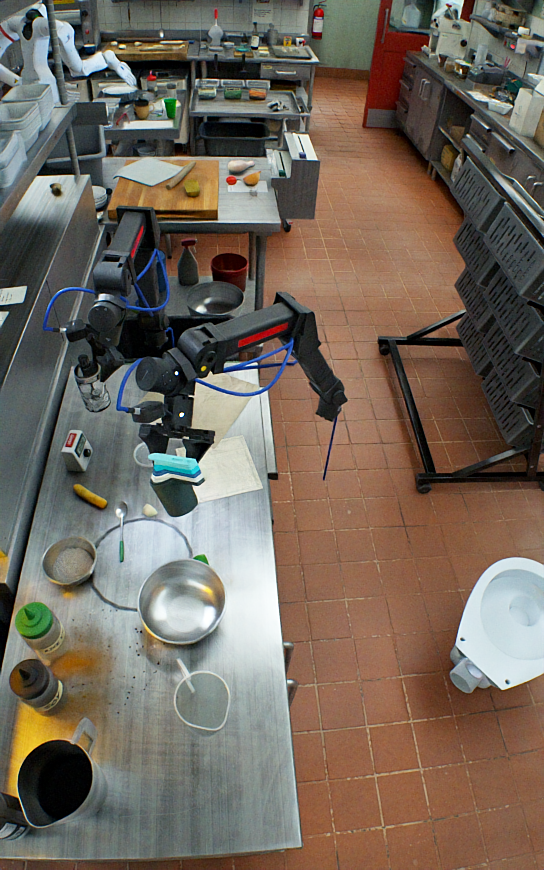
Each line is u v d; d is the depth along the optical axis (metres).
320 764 1.637
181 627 1.037
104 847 0.777
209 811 0.827
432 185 4.767
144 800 0.830
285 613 1.979
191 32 4.601
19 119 1.249
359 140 5.466
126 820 0.807
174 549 1.154
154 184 2.183
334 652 1.891
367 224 4.113
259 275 2.331
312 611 1.991
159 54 4.131
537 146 3.163
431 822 1.533
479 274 2.175
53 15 1.420
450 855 1.467
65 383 1.516
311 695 1.785
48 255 1.426
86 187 1.759
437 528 2.272
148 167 2.306
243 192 2.278
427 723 1.738
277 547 2.166
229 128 3.686
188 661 0.995
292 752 0.900
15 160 1.219
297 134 2.340
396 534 2.240
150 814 0.817
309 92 4.523
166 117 3.149
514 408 2.275
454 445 2.602
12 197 1.170
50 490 1.233
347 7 6.601
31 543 1.138
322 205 4.291
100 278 1.112
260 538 1.186
